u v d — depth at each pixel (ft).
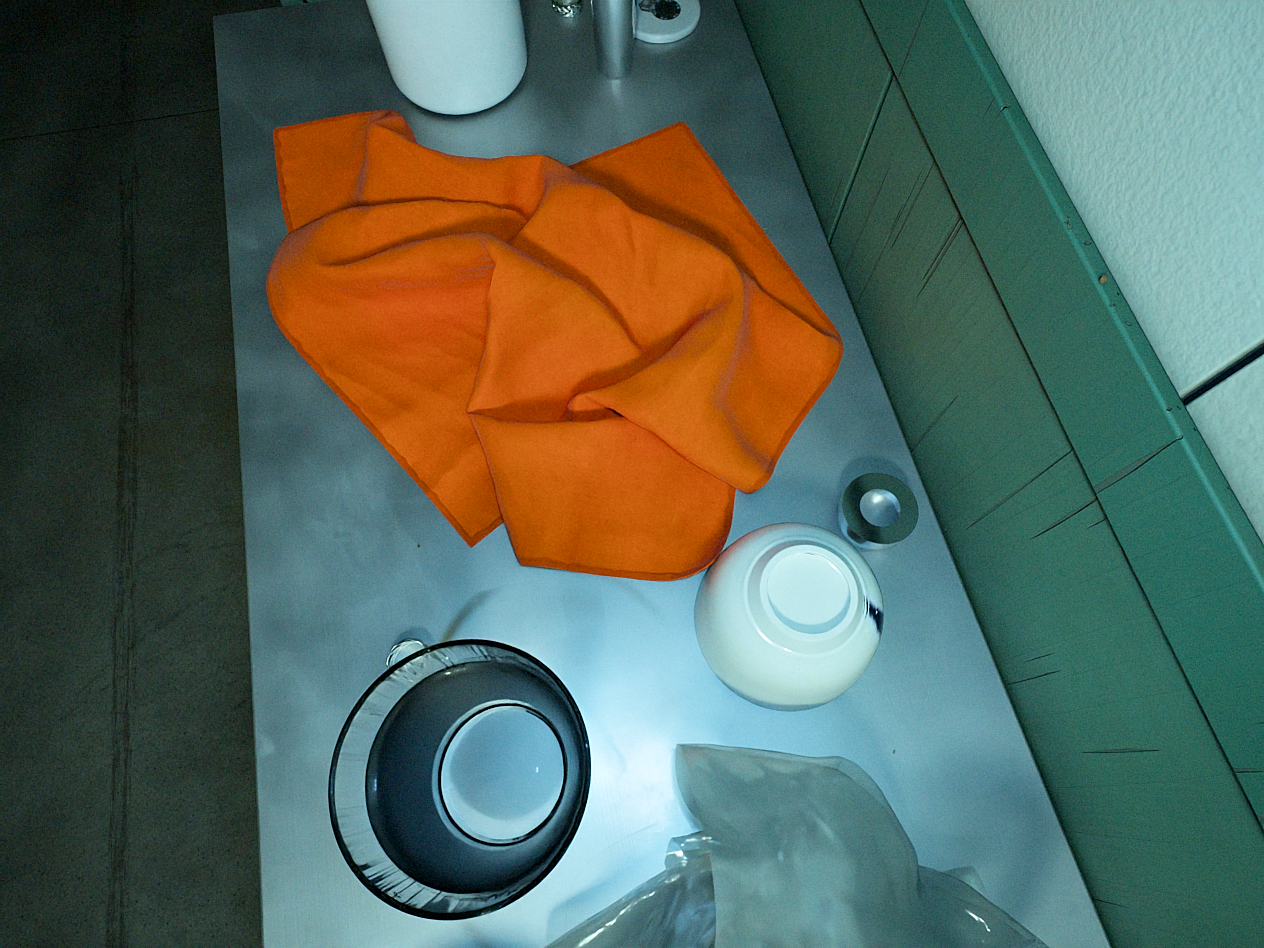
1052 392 0.908
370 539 1.277
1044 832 1.124
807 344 1.376
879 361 1.401
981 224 0.975
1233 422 0.707
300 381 1.384
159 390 4.534
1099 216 0.812
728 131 1.605
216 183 5.092
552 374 1.370
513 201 1.496
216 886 3.599
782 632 1.034
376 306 1.418
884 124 1.207
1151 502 0.793
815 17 1.369
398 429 1.343
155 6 5.666
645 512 1.293
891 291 1.298
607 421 1.261
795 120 1.552
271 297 1.415
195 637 4.013
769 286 1.457
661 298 1.390
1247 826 0.797
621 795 1.136
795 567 1.083
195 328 4.689
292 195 1.529
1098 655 0.967
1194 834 0.874
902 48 1.072
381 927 1.073
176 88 5.386
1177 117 0.699
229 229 1.503
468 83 1.533
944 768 1.154
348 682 1.193
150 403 4.503
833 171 1.425
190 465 4.363
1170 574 0.790
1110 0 0.745
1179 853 0.905
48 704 3.889
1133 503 0.818
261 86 1.638
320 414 1.360
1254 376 0.677
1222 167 0.666
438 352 1.399
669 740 1.165
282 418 1.356
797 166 1.574
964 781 1.147
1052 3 0.817
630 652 1.212
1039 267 0.885
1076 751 1.060
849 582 1.058
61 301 4.749
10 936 3.528
